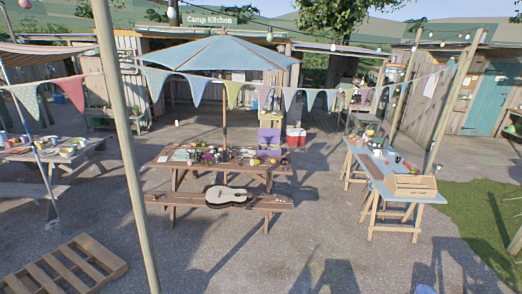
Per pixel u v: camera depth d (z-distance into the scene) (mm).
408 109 6733
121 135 1418
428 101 5912
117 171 4409
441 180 4693
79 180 4101
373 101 5918
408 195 2786
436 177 4787
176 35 5299
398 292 2579
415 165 5199
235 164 3306
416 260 2964
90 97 5924
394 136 6667
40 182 3999
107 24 1194
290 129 5746
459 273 2831
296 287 2575
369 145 3808
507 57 6138
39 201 3041
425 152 5826
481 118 6784
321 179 4516
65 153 3185
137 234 3112
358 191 4226
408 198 2765
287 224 3420
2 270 2589
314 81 10428
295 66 5620
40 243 2914
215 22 5102
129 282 2527
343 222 3509
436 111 5617
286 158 3535
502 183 4711
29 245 2882
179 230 3213
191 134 6091
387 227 3153
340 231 3345
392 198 2751
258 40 5315
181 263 2765
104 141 4109
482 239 3341
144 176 4309
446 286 2673
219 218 3459
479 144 6465
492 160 5603
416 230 3160
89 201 3634
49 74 7698
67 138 3773
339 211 3724
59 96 7693
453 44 5427
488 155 5859
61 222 2962
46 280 2388
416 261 2951
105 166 4541
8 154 3207
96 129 6087
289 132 5657
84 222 3249
